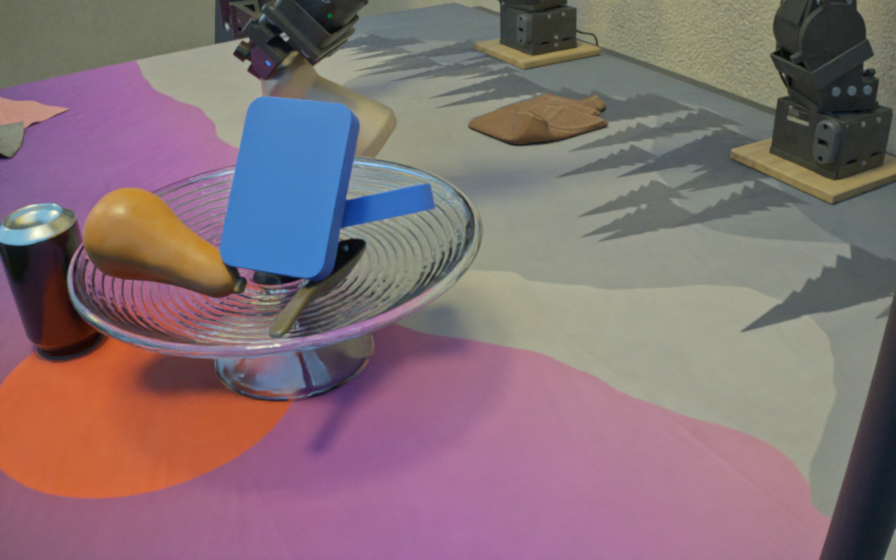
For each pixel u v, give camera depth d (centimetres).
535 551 48.5
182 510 52.2
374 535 50.1
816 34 82.2
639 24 136.8
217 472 55.2
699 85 122.5
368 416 59.8
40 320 64.6
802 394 59.5
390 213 59.4
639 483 52.8
